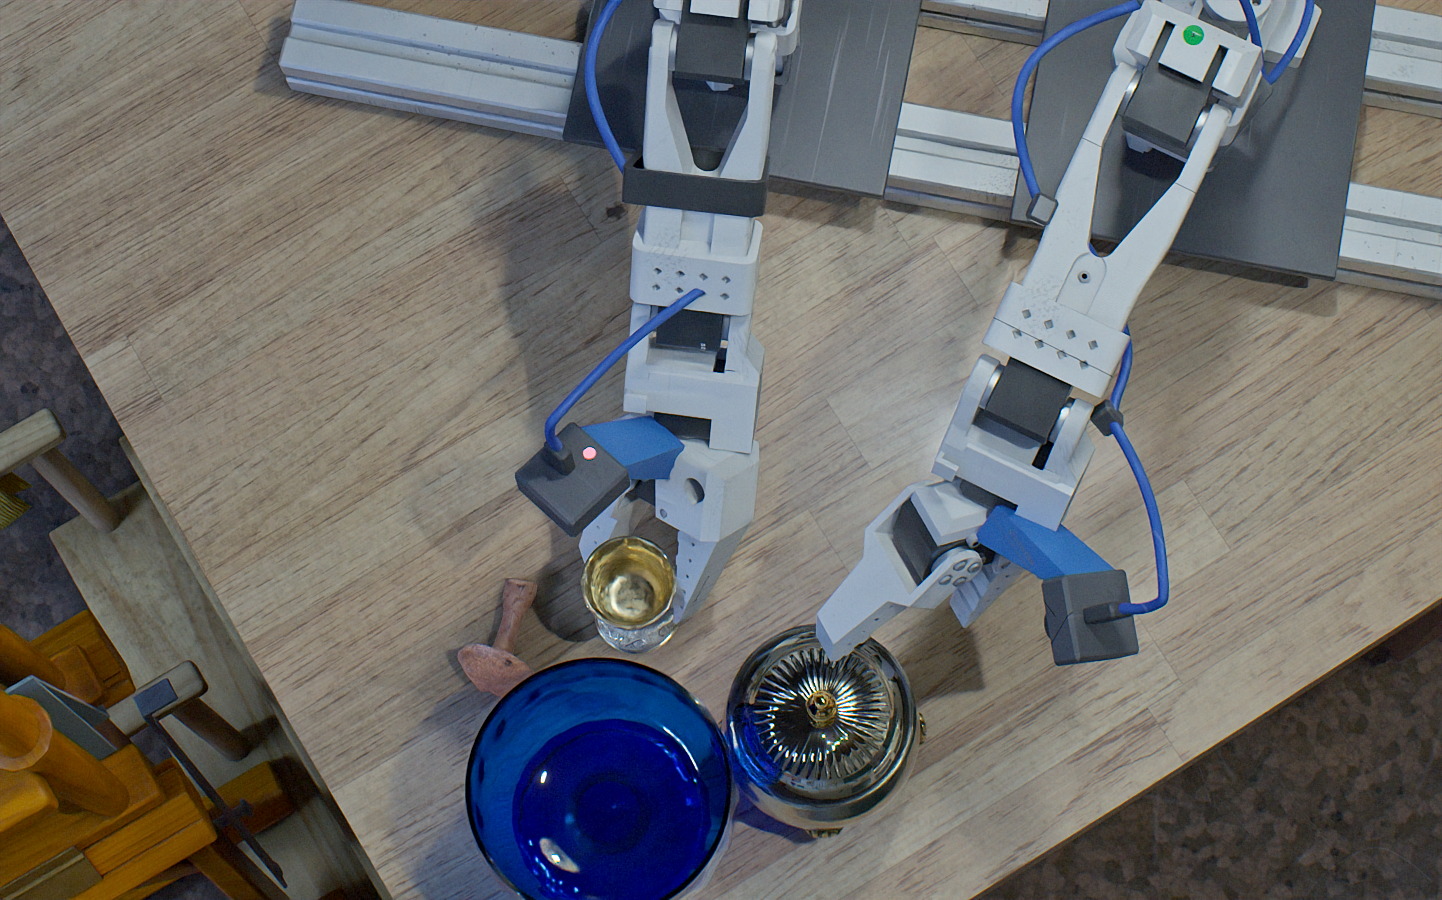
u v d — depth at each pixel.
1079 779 1.560
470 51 1.666
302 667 1.605
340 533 1.627
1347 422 1.610
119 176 1.698
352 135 1.697
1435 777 2.435
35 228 1.692
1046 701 1.574
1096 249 1.649
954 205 1.649
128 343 1.668
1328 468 1.603
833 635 1.450
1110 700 1.572
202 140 1.702
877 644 1.499
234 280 1.675
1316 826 2.430
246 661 2.391
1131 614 1.350
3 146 1.708
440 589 1.614
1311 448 1.607
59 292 1.679
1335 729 2.453
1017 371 1.372
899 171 1.628
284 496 1.635
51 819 1.757
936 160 1.629
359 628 1.610
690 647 1.595
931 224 1.660
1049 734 1.568
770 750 1.476
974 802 1.560
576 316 1.656
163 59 1.719
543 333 1.654
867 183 1.621
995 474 1.394
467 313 1.661
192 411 1.653
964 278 1.649
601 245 1.668
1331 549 1.589
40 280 1.682
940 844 1.554
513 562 1.616
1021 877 2.433
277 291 1.672
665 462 1.483
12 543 2.575
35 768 1.585
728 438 1.490
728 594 1.603
